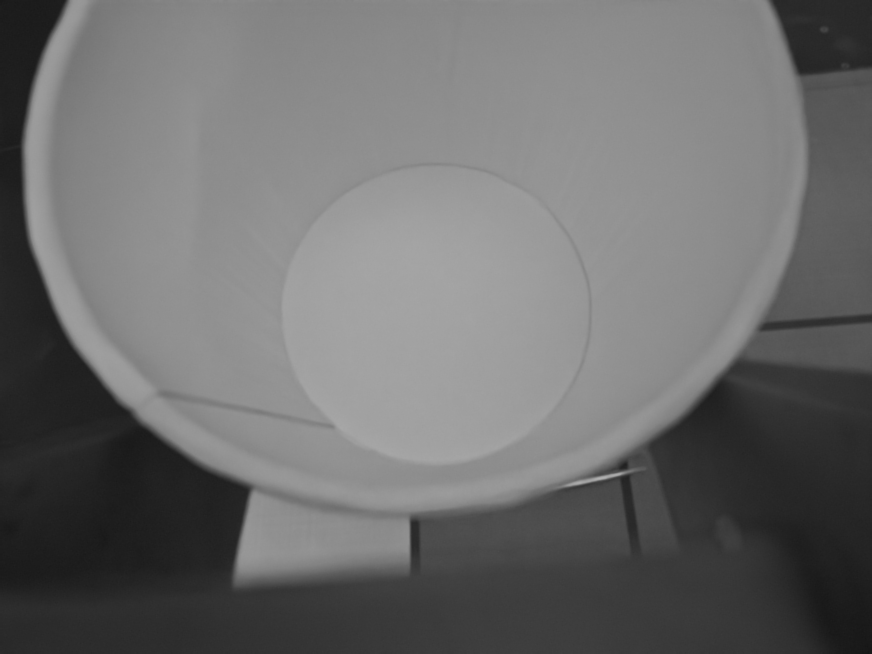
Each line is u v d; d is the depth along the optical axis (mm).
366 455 150
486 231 182
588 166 154
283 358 172
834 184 310
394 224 183
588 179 157
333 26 134
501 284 179
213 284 138
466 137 174
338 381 173
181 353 107
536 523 262
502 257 180
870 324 280
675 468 104
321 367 174
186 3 110
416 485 80
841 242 297
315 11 129
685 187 118
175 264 122
